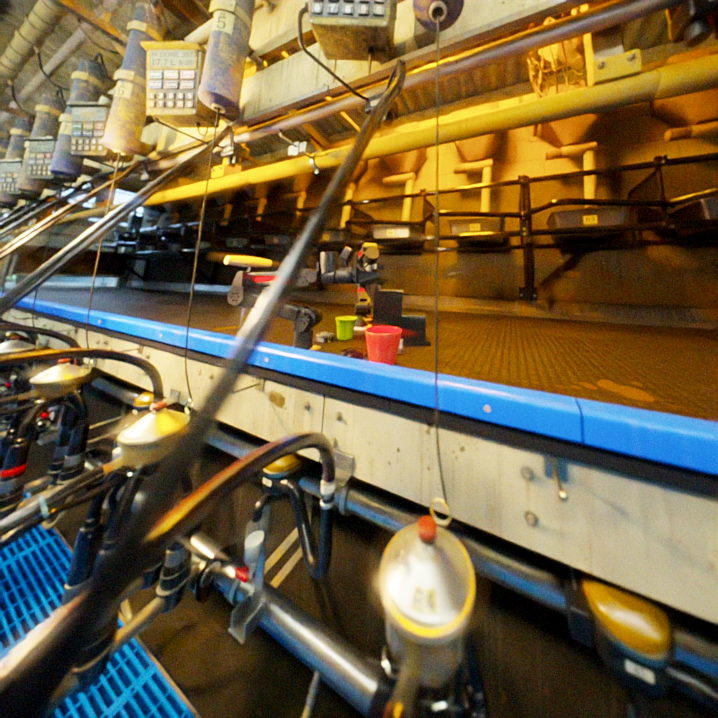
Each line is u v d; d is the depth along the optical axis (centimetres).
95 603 9.5
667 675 31.5
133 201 65.2
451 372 65.2
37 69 255.5
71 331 131.5
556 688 53.4
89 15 127.2
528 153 218.1
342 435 56.9
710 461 32.1
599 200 134.0
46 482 89.3
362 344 92.0
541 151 214.0
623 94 53.2
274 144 341.6
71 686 44.4
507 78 221.0
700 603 31.9
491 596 60.7
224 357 76.1
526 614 57.5
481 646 59.9
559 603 44.8
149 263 469.1
